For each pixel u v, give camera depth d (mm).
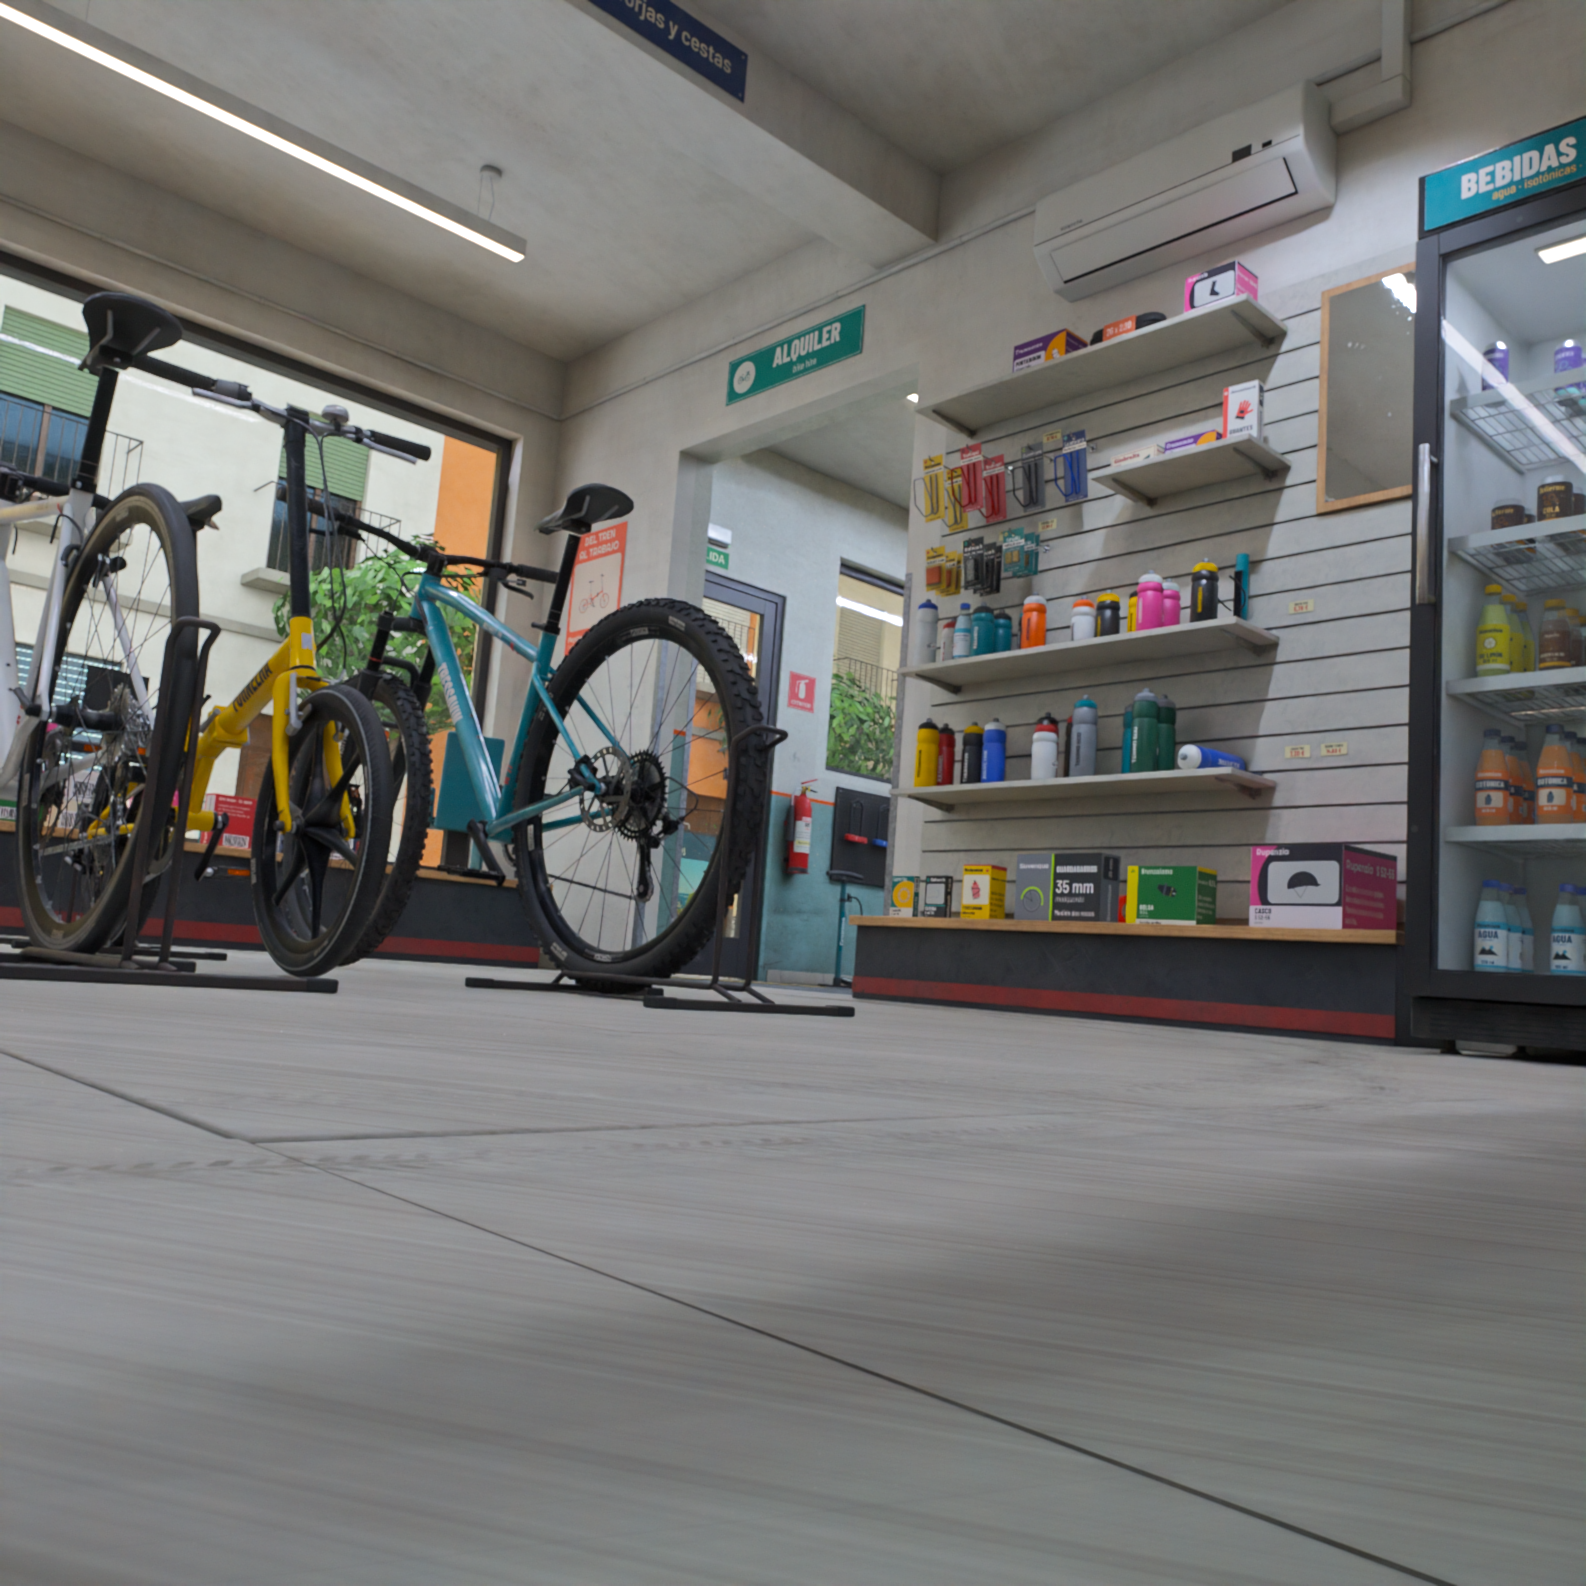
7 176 4986
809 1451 196
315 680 2304
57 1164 377
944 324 4791
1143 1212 440
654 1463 187
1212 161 3806
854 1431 206
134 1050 734
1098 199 4089
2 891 4252
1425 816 2727
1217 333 3806
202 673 1623
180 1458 176
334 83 4630
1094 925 3580
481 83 4572
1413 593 2809
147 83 4256
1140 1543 172
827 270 5309
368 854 2029
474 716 2930
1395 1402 246
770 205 4716
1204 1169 562
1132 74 4289
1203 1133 711
